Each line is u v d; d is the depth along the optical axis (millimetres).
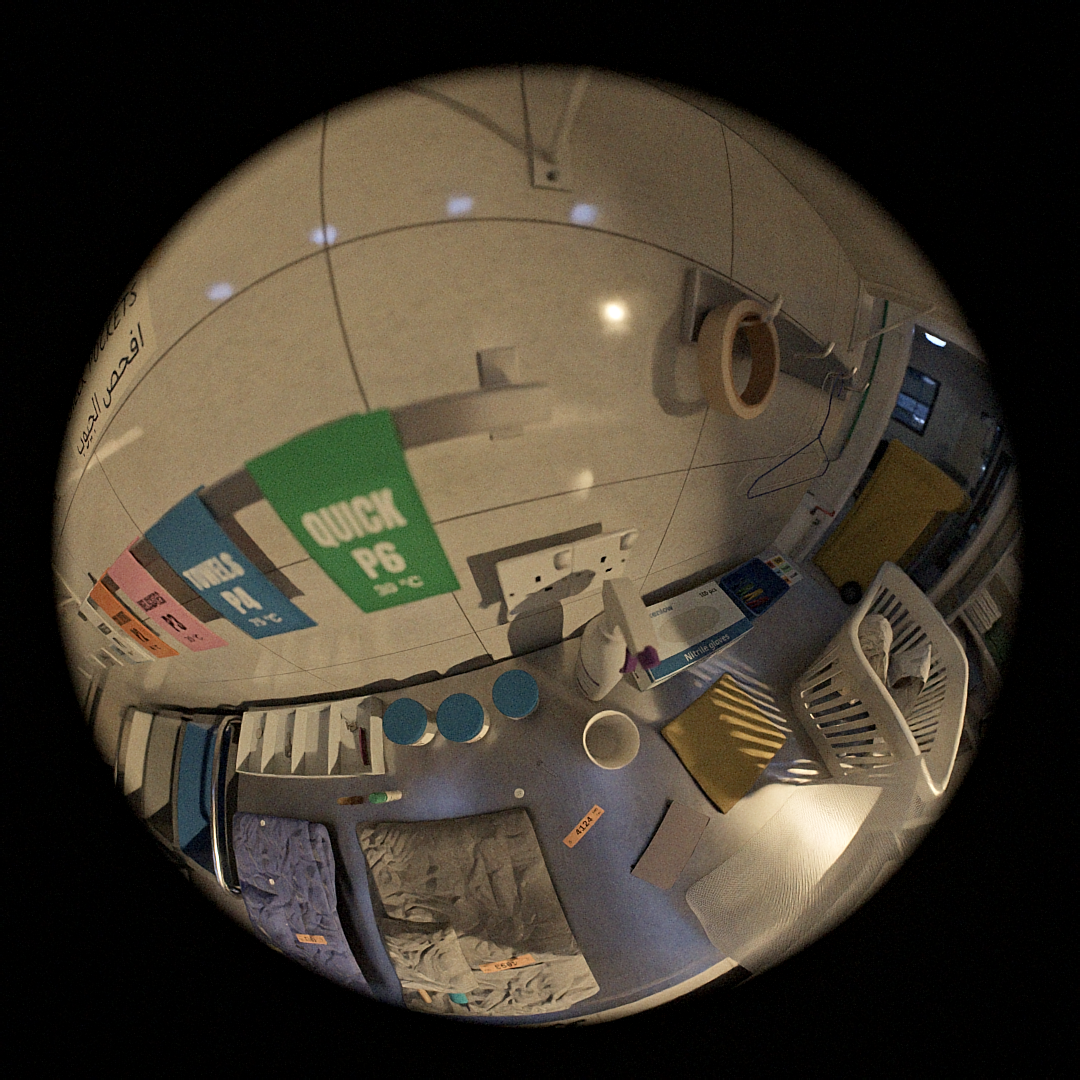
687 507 290
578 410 164
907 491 589
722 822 169
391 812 209
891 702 87
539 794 243
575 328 124
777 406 218
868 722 114
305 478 79
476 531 208
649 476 231
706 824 172
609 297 113
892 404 498
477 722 274
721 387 134
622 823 202
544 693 355
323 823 167
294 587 176
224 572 82
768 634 374
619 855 168
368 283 74
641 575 371
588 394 157
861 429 777
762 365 140
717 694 308
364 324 88
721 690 312
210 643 102
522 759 281
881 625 189
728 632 333
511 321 112
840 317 128
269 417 94
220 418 75
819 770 163
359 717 312
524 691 305
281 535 142
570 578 245
